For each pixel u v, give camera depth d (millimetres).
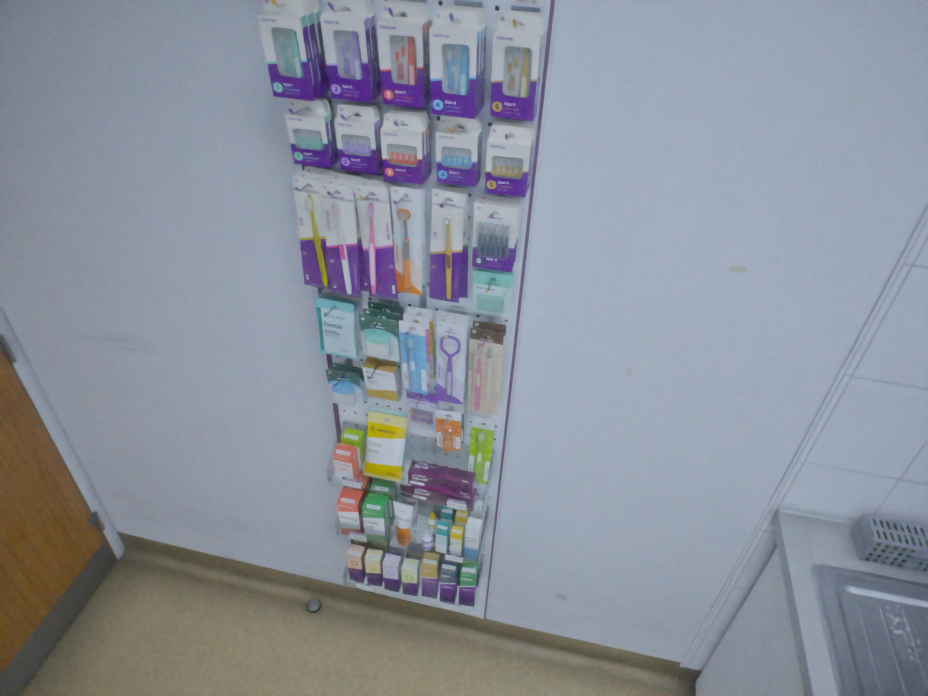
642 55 959
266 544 2089
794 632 1261
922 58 881
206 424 1760
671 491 1523
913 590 1310
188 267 1420
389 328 1213
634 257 1168
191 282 1446
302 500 1885
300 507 1910
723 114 985
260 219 1298
